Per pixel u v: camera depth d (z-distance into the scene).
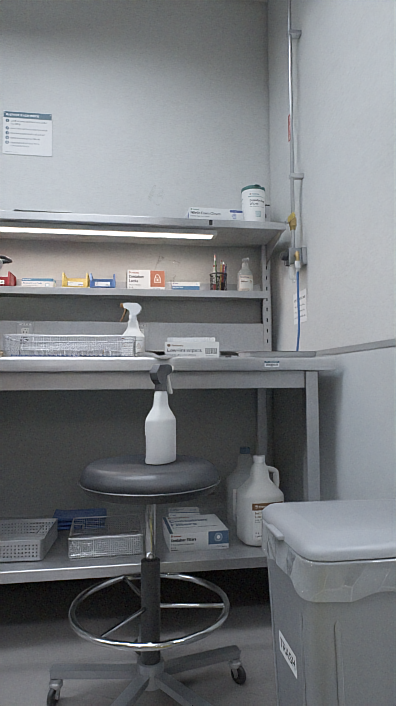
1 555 1.545
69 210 2.273
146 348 2.194
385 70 1.341
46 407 2.208
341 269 1.614
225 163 2.397
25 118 2.263
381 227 1.361
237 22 2.447
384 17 1.347
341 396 1.610
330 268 1.702
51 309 2.236
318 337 1.807
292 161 1.961
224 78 2.421
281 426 2.234
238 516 1.766
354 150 1.523
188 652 1.478
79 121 2.303
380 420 1.363
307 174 1.920
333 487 1.671
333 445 1.672
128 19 2.365
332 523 0.908
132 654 1.470
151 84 2.364
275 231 2.101
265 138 2.435
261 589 1.919
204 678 1.349
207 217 2.086
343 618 0.808
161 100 2.367
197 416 2.307
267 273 2.306
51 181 2.268
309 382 1.629
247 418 2.342
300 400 1.990
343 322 1.599
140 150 2.338
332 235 1.685
